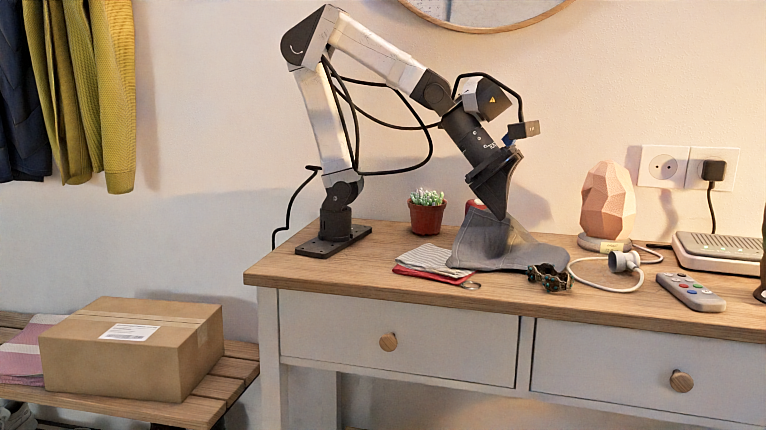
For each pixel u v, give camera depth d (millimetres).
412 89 999
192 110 1354
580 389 888
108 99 1246
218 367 1339
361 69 1231
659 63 1091
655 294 892
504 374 913
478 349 913
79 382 1224
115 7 1286
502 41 1148
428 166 1248
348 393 1444
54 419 1714
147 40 1337
